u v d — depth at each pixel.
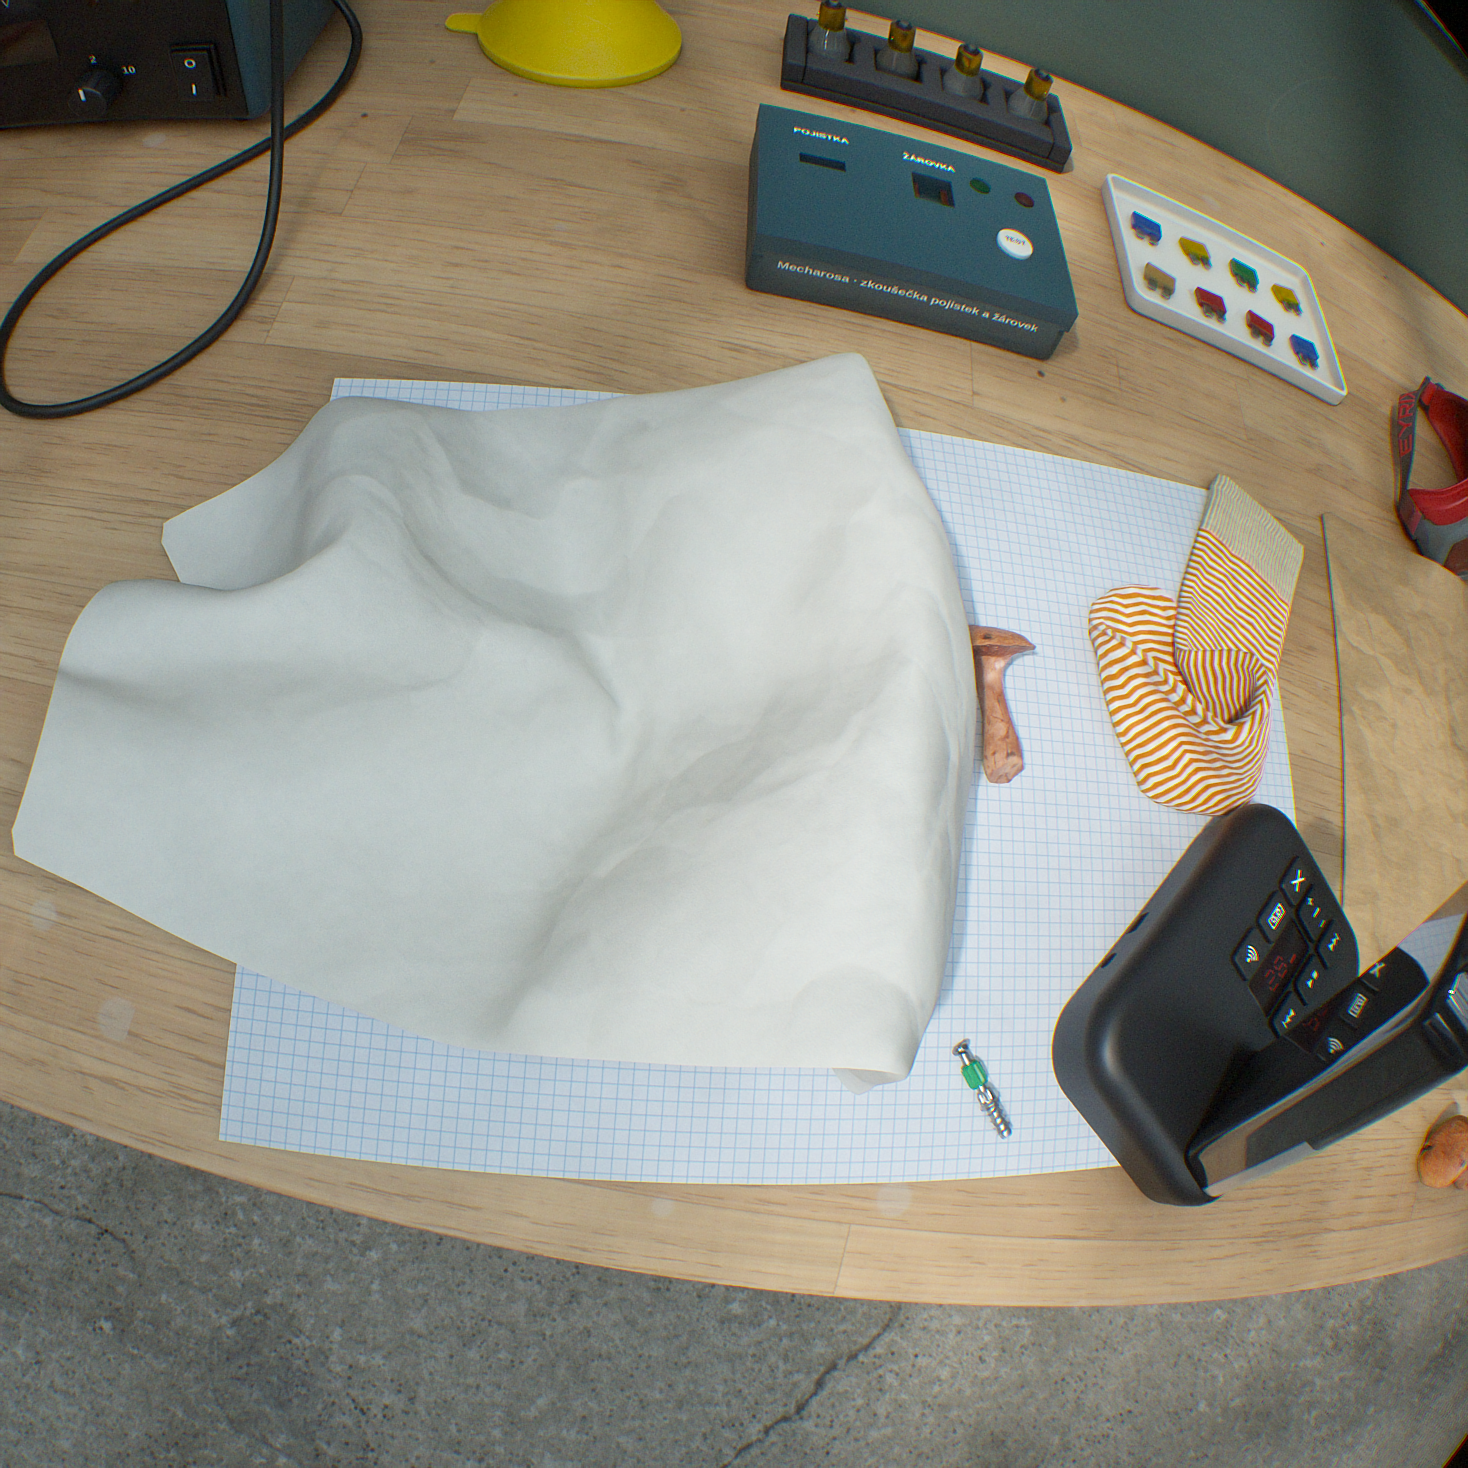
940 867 0.309
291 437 0.440
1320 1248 0.322
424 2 0.552
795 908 0.300
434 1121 0.353
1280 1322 1.048
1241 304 0.482
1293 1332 1.038
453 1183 0.348
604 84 0.516
